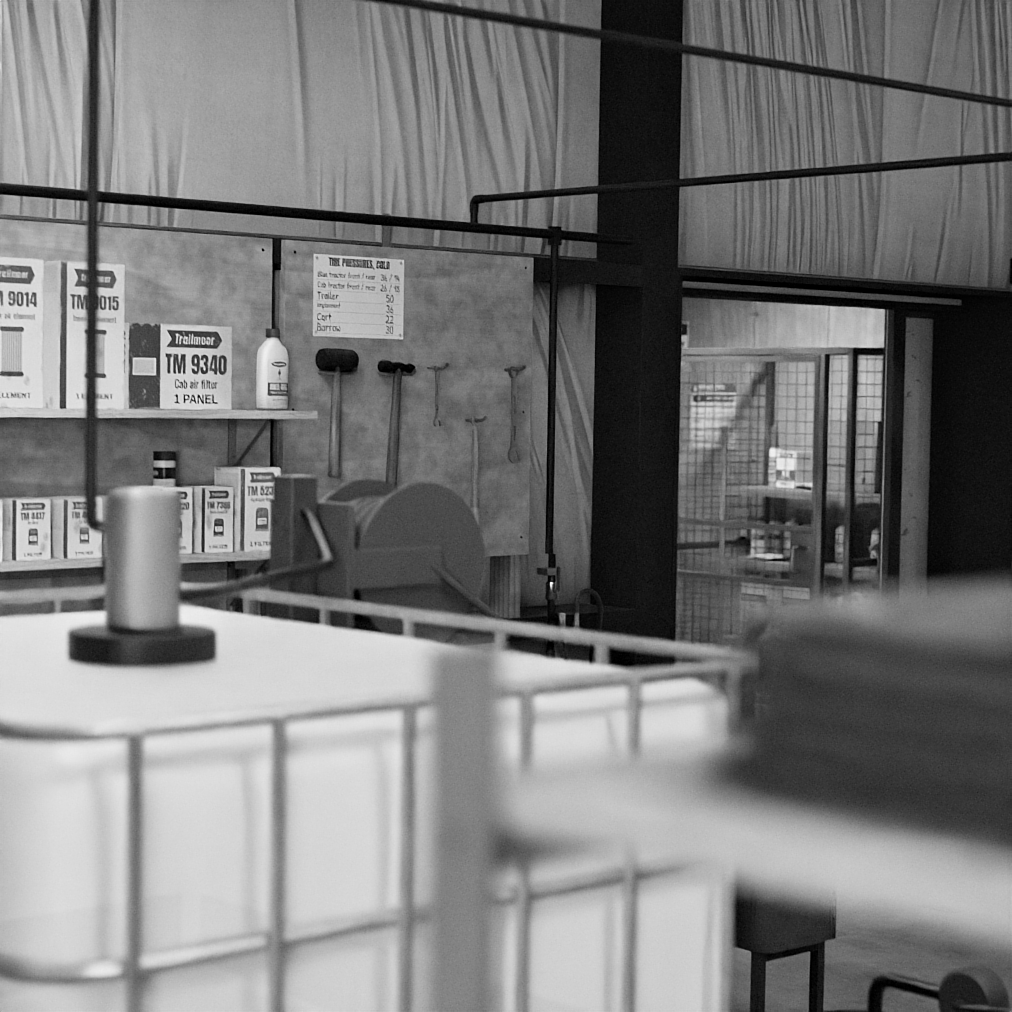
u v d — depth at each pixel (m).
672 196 6.650
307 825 2.188
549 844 0.904
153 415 5.184
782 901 6.114
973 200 7.986
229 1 5.800
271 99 5.905
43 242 5.219
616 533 6.688
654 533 6.669
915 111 7.728
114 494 2.690
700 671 2.523
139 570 2.681
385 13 6.143
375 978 2.256
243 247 5.600
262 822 2.151
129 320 5.386
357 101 6.104
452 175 6.352
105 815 2.032
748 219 7.198
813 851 0.743
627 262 6.629
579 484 6.737
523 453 6.274
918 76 7.730
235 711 2.099
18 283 4.934
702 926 2.581
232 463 5.603
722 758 0.872
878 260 7.673
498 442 6.208
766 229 7.261
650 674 2.470
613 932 2.483
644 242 6.580
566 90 6.621
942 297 7.934
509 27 6.462
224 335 5.388
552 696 2.468
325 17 6.013
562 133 6.620
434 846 0.876
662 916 2.535
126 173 5.639
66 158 5.520
